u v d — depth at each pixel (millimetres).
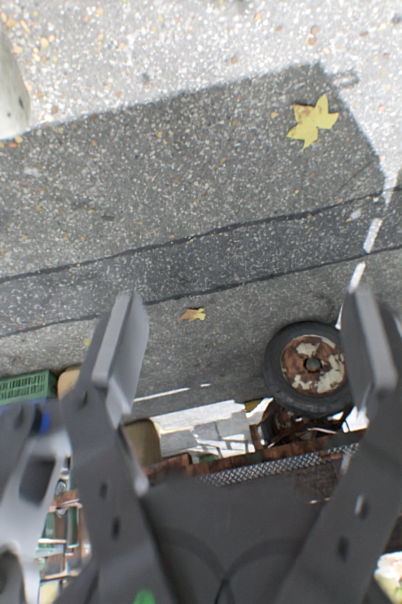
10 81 292
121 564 75
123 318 128
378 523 73
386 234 1687
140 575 71
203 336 2170
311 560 71
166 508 86
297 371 2062
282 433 2910
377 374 101
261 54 982
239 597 74
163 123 1090
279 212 1462
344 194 1442
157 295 1769
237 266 1693
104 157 1146
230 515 83
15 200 1216
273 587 74
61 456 120
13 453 100
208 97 1051
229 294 1864
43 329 1839
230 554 79
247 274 1755
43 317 1759
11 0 809
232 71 1005
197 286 1765
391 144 1288
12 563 90
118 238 1430
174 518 85
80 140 1089
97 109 1026
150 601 68
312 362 2048
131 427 3119
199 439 4000
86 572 81
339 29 965
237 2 881
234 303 1939
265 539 79
